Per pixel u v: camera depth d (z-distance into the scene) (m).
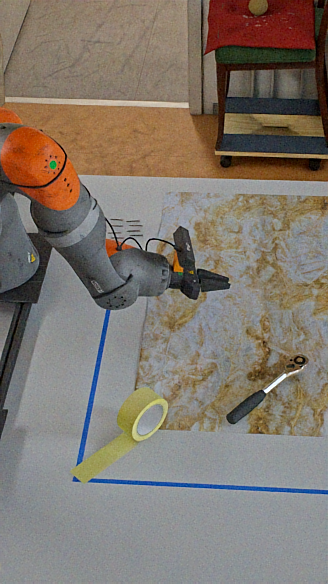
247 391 2.541
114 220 3.070
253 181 3.198
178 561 2.186
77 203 2.305
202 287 2.563
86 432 2.458
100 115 5.179
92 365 2.624
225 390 2.546
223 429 2.452
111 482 2.345
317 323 2.715
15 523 2.269
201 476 2.352
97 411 2.507
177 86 5.370
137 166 4.839
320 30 4.366
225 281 2.608
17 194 3.179
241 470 2.362
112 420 2.484
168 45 5.698
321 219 3.045
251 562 2.179
